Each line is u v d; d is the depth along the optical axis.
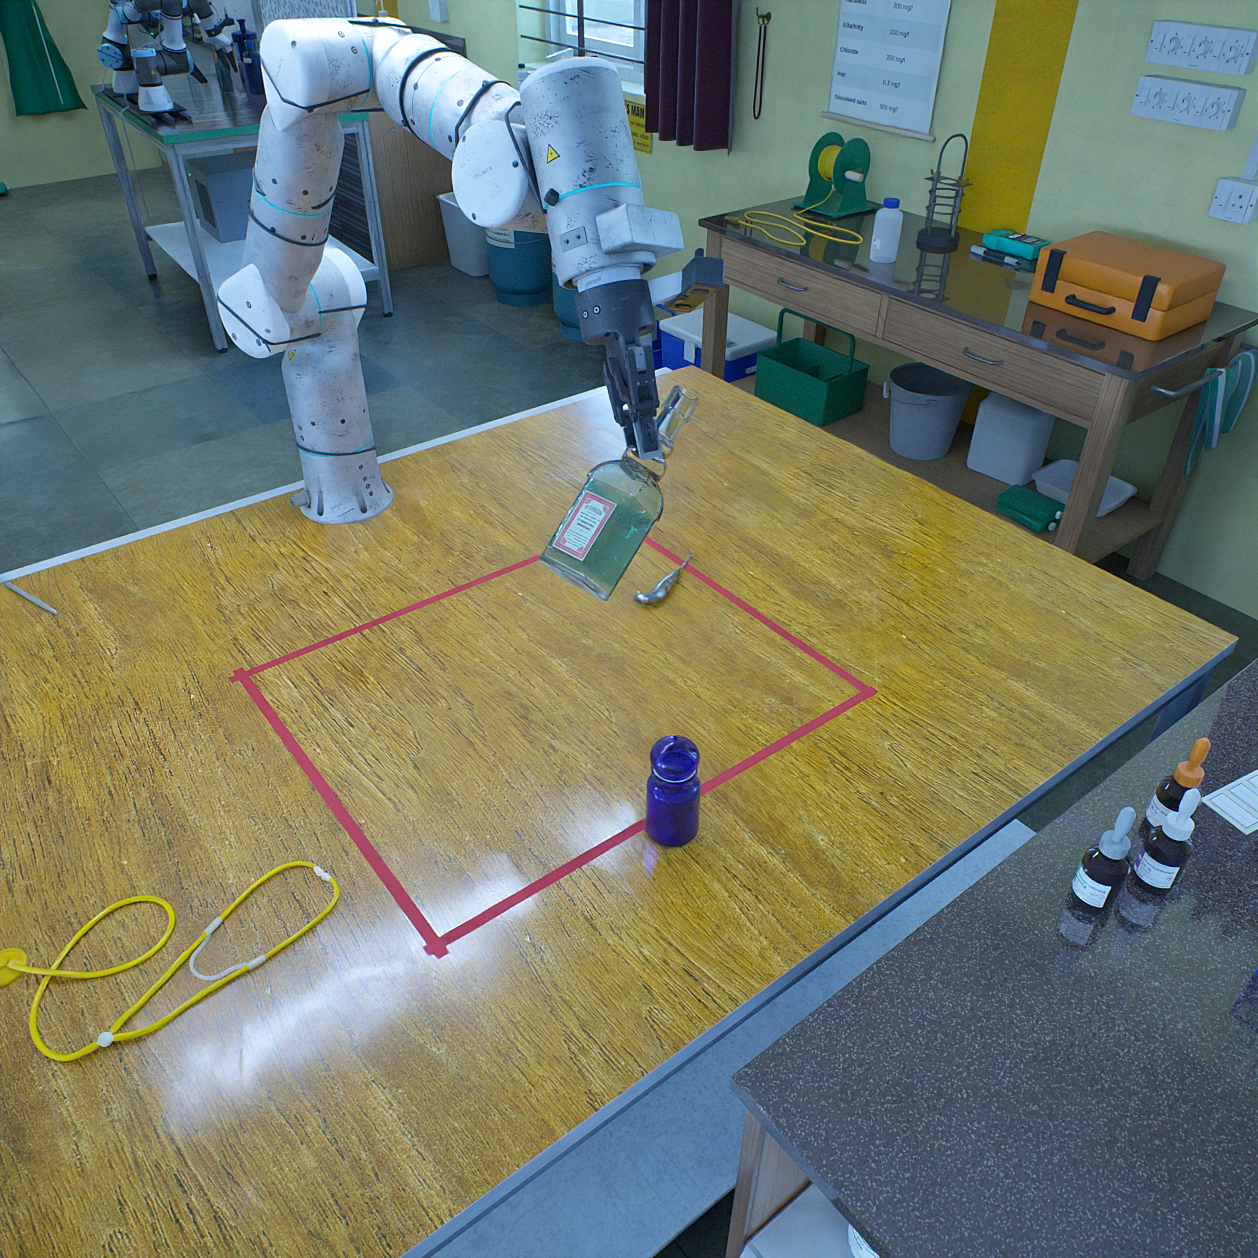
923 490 1.854
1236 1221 0.783
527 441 1.996
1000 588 1.609
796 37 3.404
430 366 4.281
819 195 3.378
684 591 1.597
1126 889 1.033
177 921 1.102
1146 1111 0.851
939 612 1.558
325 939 1.086
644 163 4.229
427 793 1.254
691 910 1.118
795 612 1.555
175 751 1.309
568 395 4.064
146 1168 0.897
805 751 1.316
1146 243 2.615
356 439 1.694
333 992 1.036
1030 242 2.924
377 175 4.955
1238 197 2.503
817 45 3.351
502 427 2.043
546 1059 0.980
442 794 1.252
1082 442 3.131
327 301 1.549
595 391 2.188
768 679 1.430
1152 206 2.713
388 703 1.385
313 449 1.685
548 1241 1.388
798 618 1.543
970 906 1.015
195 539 1.707
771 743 1.328
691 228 4.152
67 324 4.627
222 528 1.735
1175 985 0.946
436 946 1.079
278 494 1.833
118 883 1.142
